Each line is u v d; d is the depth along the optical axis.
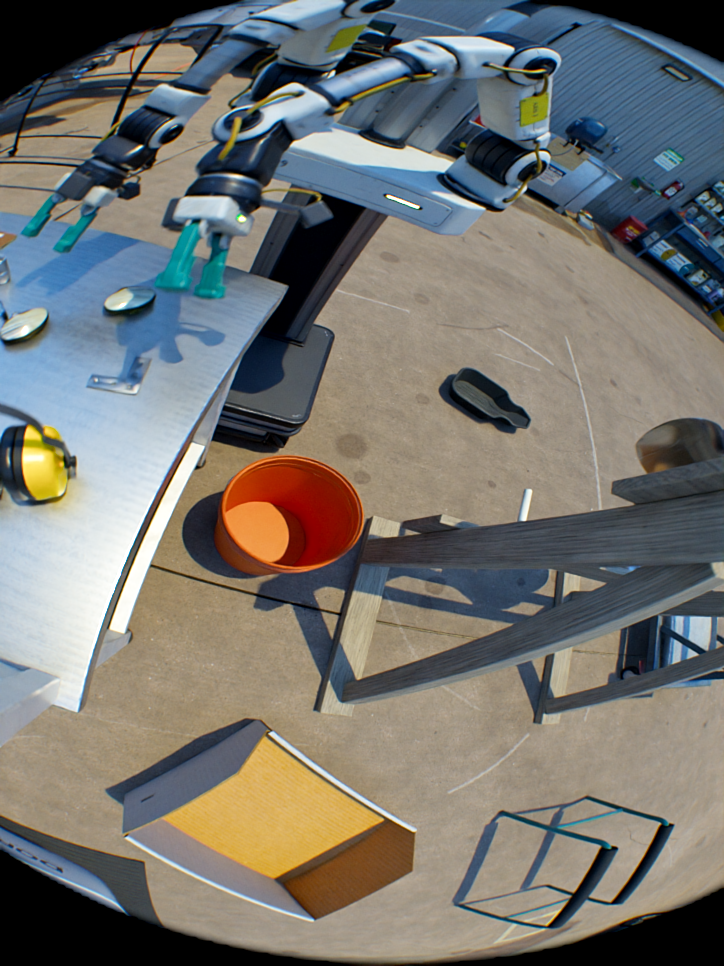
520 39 0.199
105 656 0.553
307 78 0.352
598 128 2.644
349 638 1.184
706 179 3.353
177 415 0.461
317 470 1.046
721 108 2.070
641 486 0.482
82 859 0.473
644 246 4.327
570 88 2.674
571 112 3.049
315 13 0.148
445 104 0.511
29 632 0.303
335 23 0.197
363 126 0.574
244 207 0.306
